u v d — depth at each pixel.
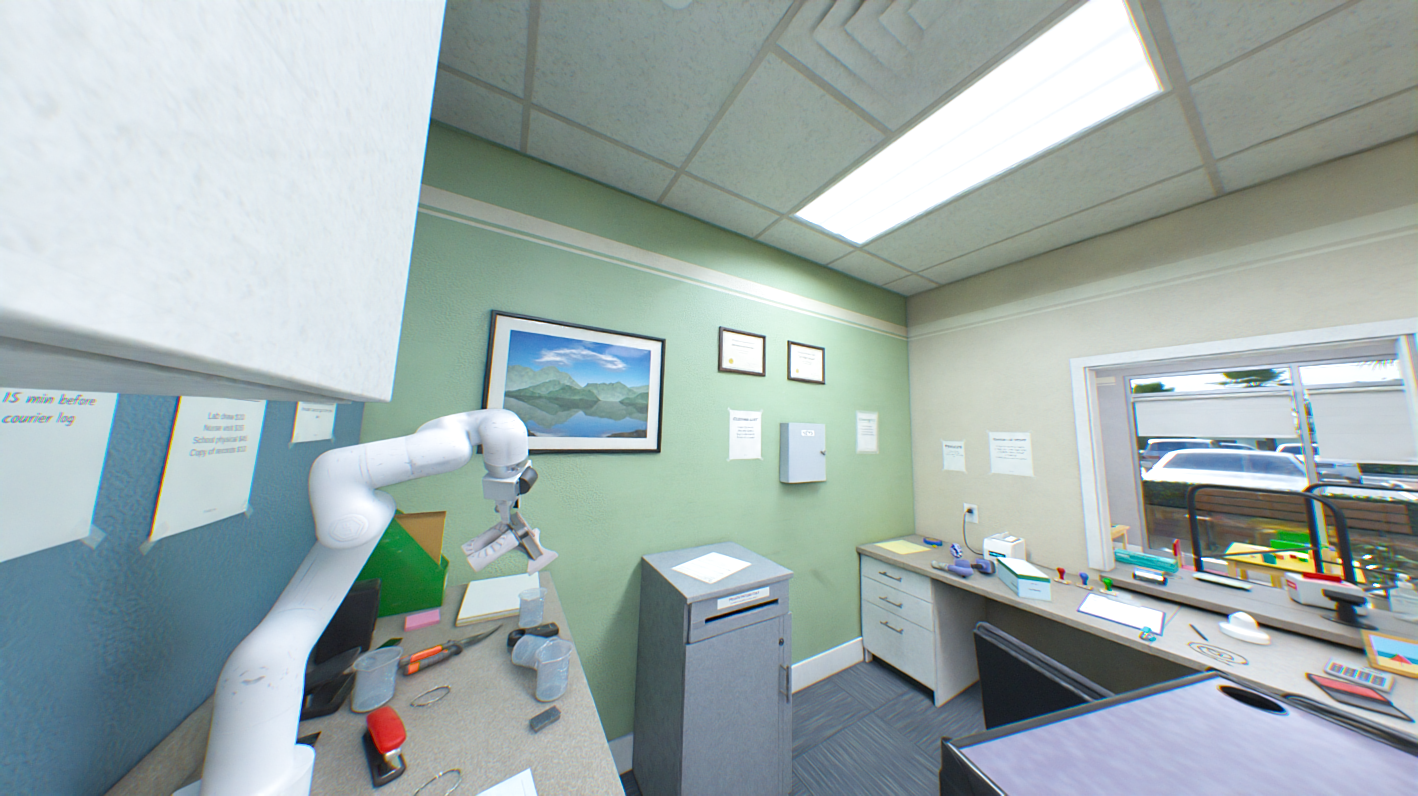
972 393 2.464
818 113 1.280
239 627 0.681
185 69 0.079
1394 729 0.523
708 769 1.212
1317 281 1.438
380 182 0.192
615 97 1.239
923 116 1.279
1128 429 4.659
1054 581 1.853
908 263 2.364
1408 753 0.505
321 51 0.128
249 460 0.658
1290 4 0.930
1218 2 0.929
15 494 0.340
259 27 0.099
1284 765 0.482
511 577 1.300
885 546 2.368
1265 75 1.110
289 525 0.816
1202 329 1.667
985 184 1.610
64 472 0.378
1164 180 1.558
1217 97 1.184
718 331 1.949
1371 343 1.371
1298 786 0.453
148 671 0.501
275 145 0.110
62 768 0.407
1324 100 1.185
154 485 0.483
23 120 0.055
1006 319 2.331
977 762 0.475
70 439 0.380
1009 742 0.508
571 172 1.601
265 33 0.101
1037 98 1.206
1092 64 1.093
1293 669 1.169
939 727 1.765
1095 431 1.952
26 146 0.055
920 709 1.879
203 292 0.089
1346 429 3.468
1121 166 1.489
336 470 0.532
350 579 0.628
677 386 1.792
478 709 0.714
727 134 1.379
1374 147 1.360
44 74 0.056
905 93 1.201
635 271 1.730
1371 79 1.113
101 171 0.065
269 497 0.733
